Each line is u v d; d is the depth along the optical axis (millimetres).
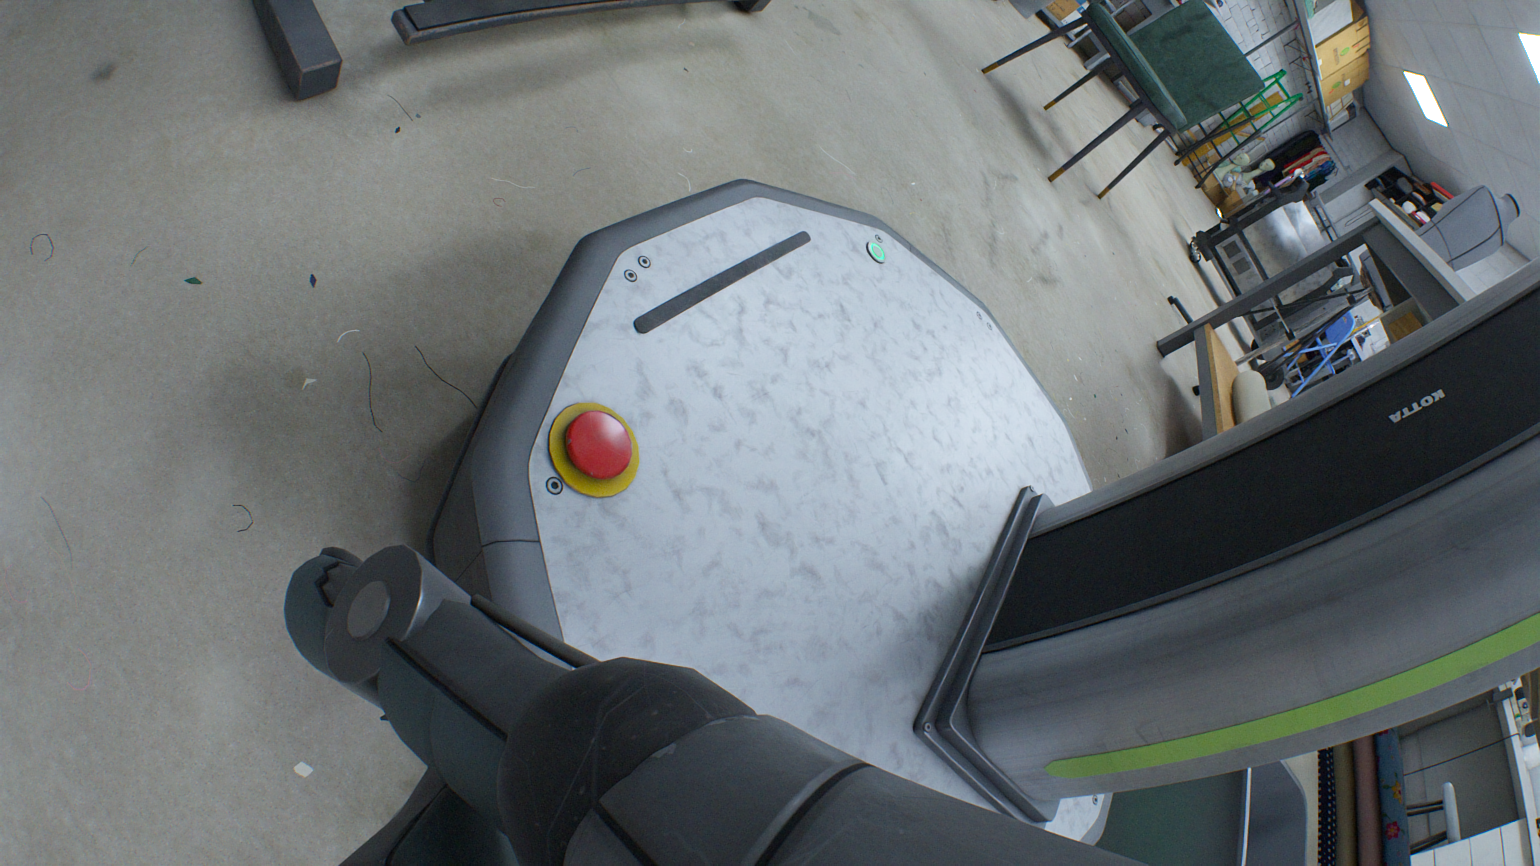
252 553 279
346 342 399
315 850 213
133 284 247
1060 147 2420
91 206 217
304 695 267
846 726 309
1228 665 259
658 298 355
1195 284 3369
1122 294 2060
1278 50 5775
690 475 319
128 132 252
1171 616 301
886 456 438
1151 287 2448
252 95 370
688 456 323
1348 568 240
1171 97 2037
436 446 432
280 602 283
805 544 353
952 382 542
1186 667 273
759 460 357
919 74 1639
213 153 328
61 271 187
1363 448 295
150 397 244
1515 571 178
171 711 179
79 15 189
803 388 410
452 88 569
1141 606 323
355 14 487
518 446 256
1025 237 1612
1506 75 2916
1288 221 3308
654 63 854
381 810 267
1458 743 2092
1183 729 274
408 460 408
